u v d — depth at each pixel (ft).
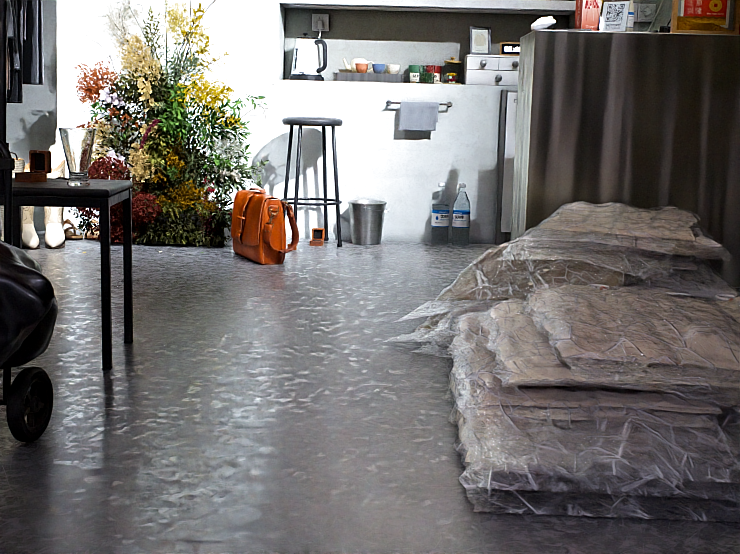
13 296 5.899
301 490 6.114
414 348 9.804
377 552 5.291
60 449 6.715
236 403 7.851
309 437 7.094
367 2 16.999
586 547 5.421
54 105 17.378
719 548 5.453
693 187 13.525
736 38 13.215
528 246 10.919
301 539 5.425
